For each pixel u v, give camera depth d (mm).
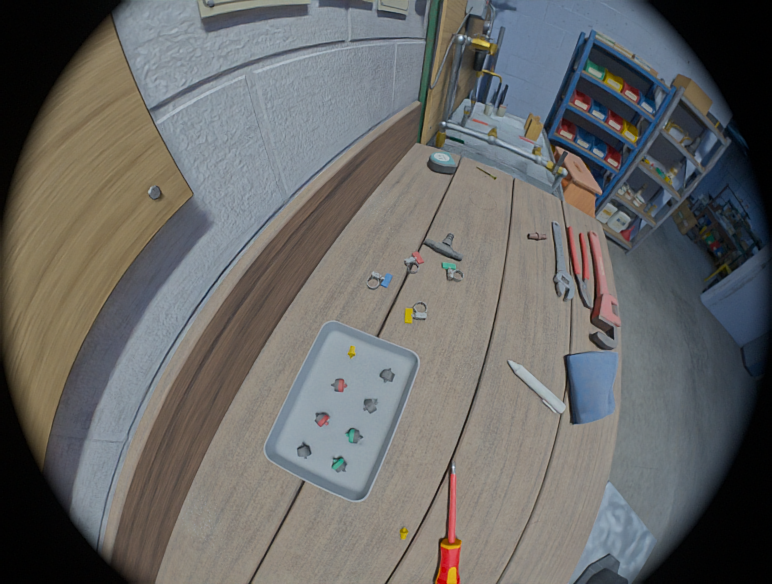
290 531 201
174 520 162
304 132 279
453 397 312
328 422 286
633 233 1797
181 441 189
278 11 123
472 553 189
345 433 280
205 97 130
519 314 381
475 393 321
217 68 120
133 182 99
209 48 100
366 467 258
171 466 171
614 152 1284
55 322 59
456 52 458
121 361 135
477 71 1020
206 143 159
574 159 1255
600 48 726
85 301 84
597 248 460
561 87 1195
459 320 372
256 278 265
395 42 337
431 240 431
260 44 138
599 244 471
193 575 116
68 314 70
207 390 228
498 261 436
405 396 290
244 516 202
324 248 410
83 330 84
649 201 1398
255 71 158
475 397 314
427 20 376
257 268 260
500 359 341
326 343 341
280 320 359
